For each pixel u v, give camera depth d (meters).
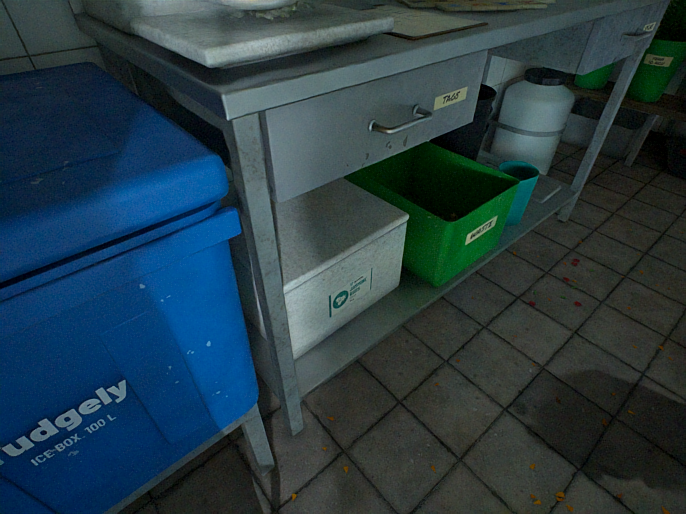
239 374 0.642
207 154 0.412
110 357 0.455
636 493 0.891
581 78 2.141
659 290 1.384
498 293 1.373
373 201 1.055
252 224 0.551
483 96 1.411
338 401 1.063
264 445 0.847
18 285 0.349
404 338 1.225
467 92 0.706
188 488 0.900
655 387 1.094
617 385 1.099
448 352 1.185
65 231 0.346
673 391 1.085
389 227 0.974
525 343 1.209
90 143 0.423
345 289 0.972
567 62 1.013
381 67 0.522
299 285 0.844
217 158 0.415
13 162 0.389
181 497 0.886
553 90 1.737
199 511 0.865
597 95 2.064
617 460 0.946
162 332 0.485
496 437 0.988
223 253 0.493
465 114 0.737
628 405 1.054
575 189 1.587
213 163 0.410
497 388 1.092
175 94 0.665
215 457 0.952
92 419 0.486
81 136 0.437
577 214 1.746
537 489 0.897
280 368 0.784
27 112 0.492
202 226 0.439
